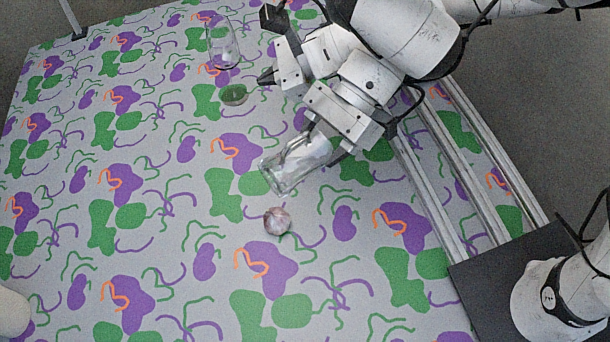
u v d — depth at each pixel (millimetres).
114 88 962
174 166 810
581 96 822
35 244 697
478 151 821
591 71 767
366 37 425
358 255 691
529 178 1118
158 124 880
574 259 457
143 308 631
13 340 575
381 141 840
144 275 668
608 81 723
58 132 878
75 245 699
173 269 676
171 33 1094
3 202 756
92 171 805
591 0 218
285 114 888
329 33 598
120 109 914
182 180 789
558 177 980
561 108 906
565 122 904
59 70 1026
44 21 1151
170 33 1094
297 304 640
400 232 715
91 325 607
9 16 1069
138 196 767
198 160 818
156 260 686
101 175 798
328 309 634
